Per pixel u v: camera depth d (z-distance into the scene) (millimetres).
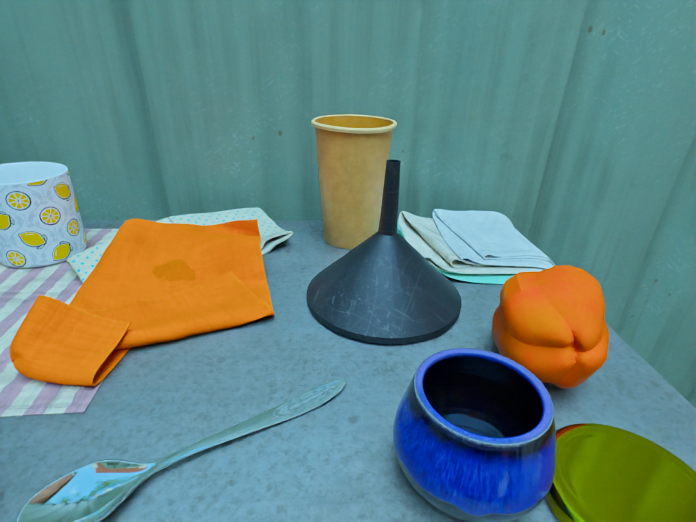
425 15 517
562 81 544
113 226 527
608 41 547
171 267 415
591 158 606
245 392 287
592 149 601
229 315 347
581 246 660
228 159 560
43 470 234
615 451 242
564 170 623
